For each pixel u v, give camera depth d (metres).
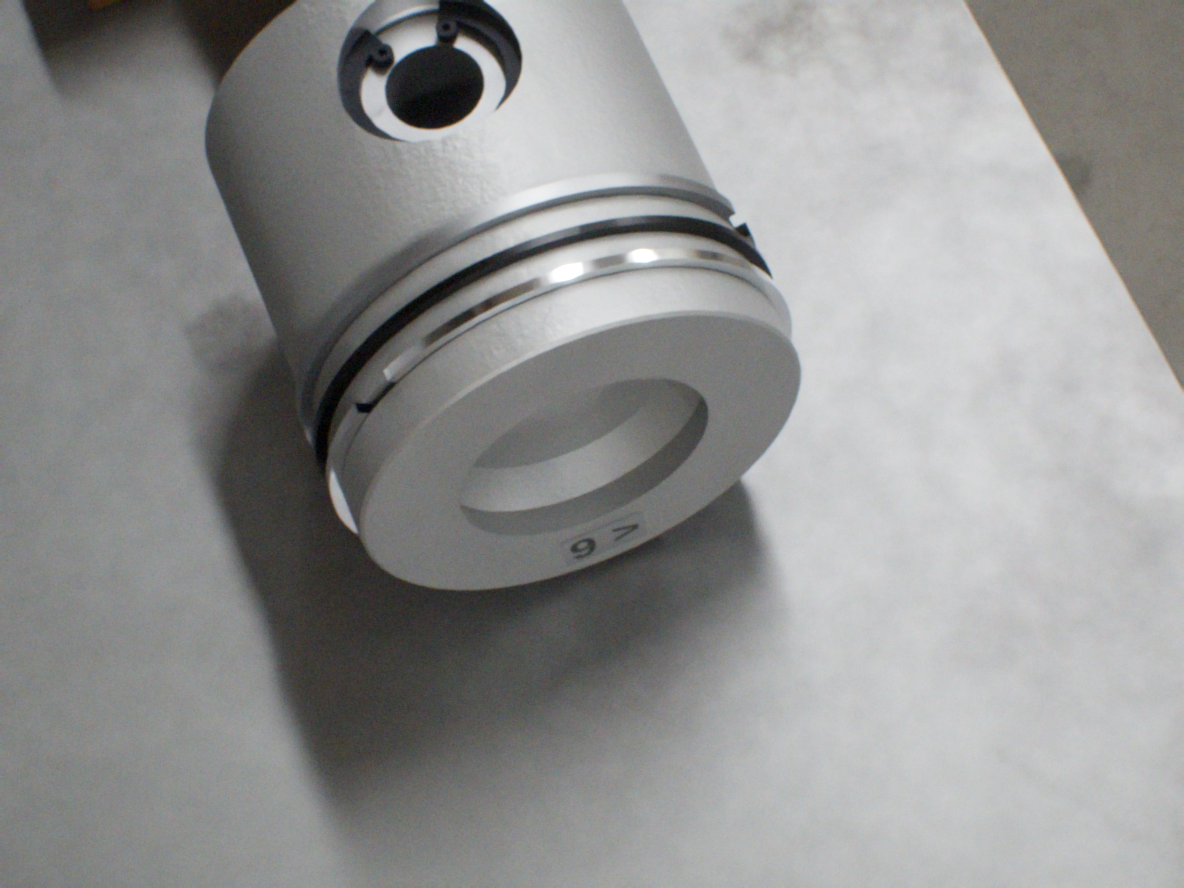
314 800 0.713
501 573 0.713
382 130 0.675
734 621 0.722
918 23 0.789
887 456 0.736
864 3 0.794
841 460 0.737
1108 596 0.714
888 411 0.741
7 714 0.731
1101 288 0.750
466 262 0.650
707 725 0.711
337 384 0.662
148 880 0.709
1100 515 0.723
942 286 0.755
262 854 0.709
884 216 0.765
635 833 0.701
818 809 0.699
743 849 0.697
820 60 0.788
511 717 0.717
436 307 0.649
